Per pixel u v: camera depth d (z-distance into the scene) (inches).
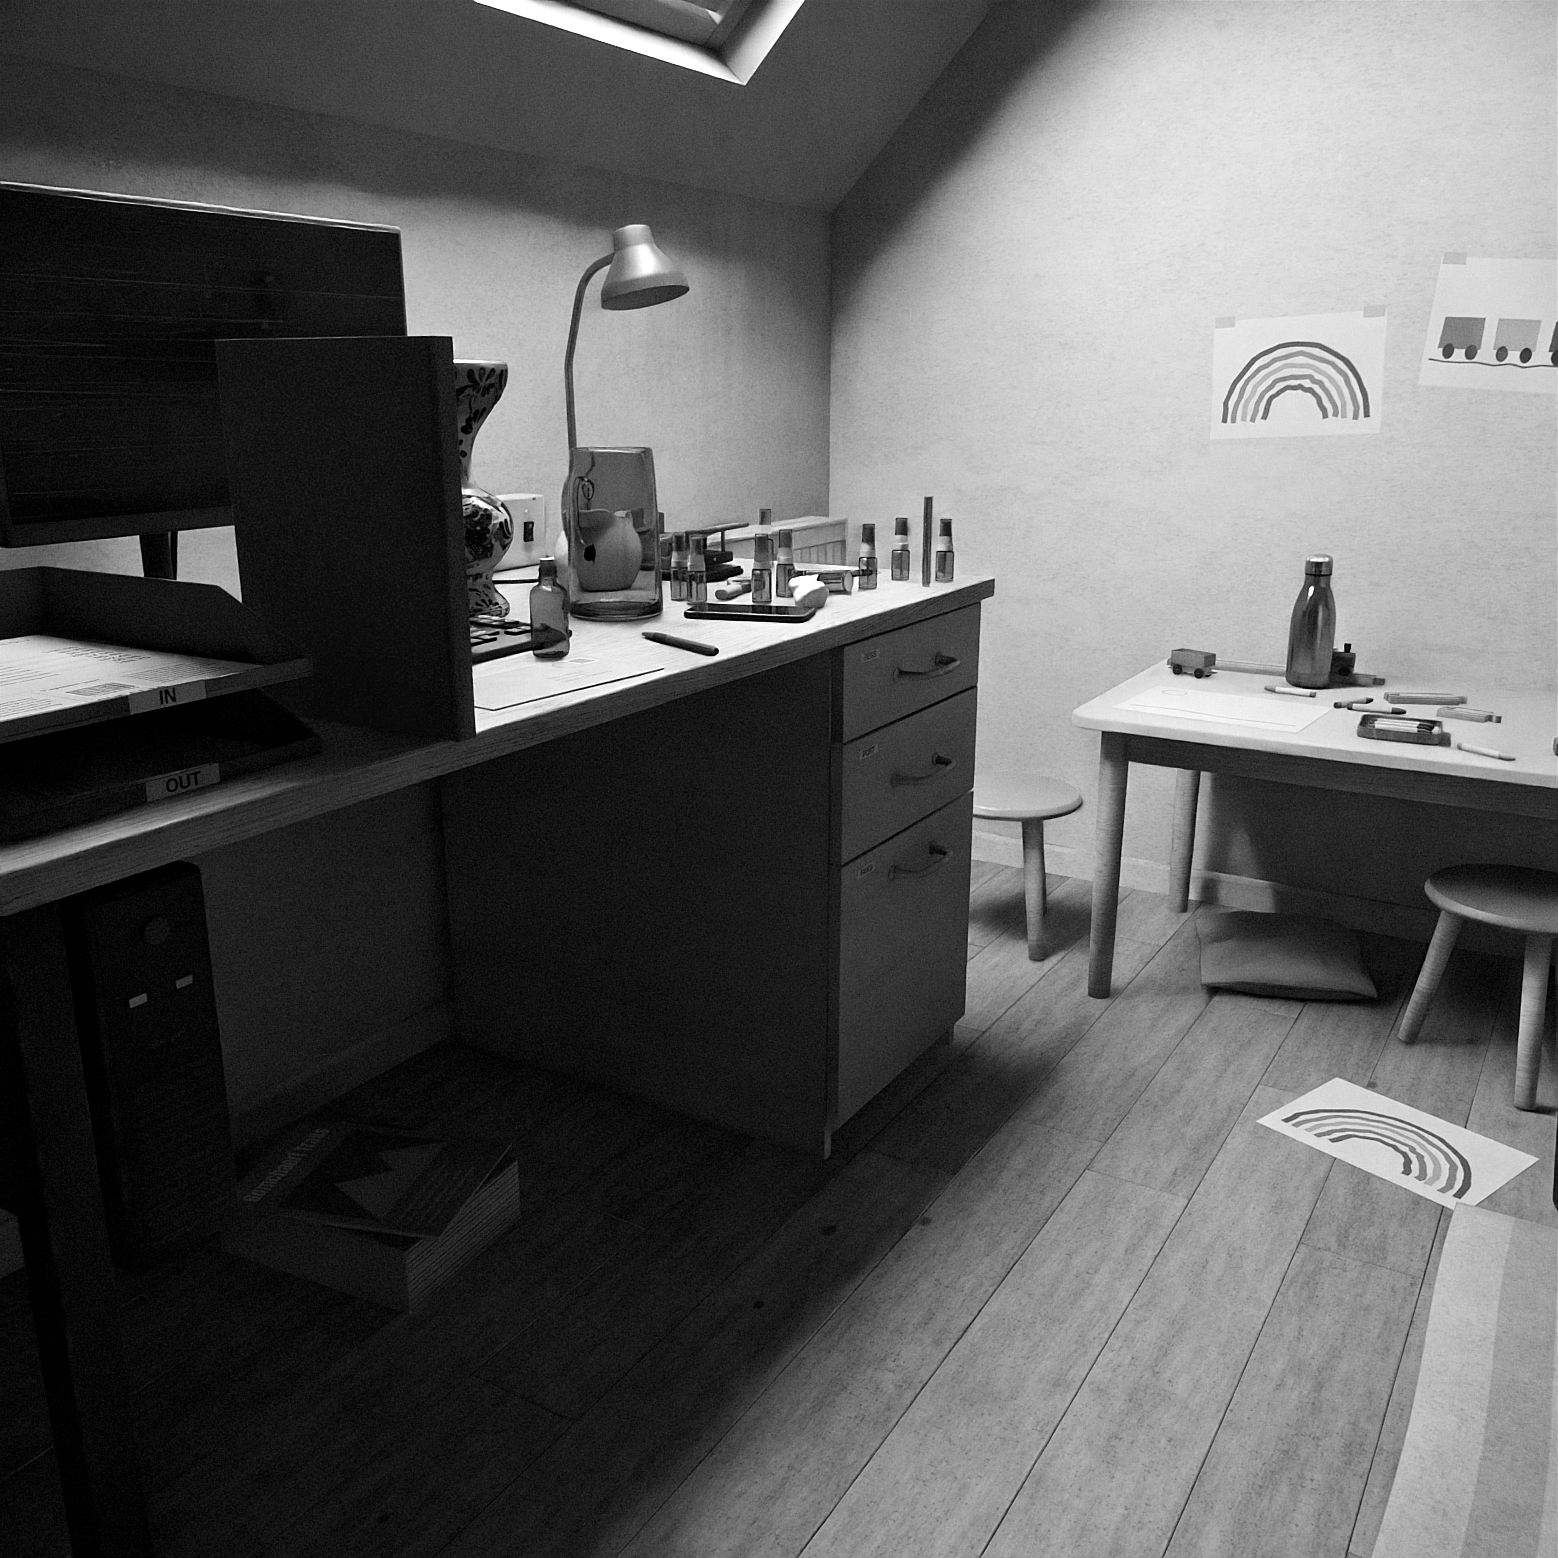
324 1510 52.37
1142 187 103.29
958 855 83.61
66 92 61.18
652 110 89.81
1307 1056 87.19
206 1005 41.50
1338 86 95.28
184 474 58.74
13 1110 36.74
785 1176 74.19
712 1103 78.90
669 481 102.45
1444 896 82.22
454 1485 53.54
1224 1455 54.98
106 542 65.70
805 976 73.48
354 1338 61.74
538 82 80.91
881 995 77.09
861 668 69.64
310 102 71.40
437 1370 59.75
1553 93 89.20
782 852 72.41
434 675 44.56
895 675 72.73
